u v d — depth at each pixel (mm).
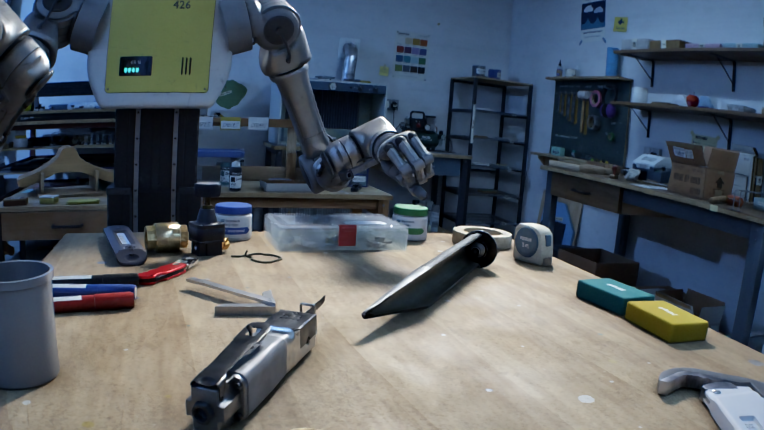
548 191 3605
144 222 1399
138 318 670
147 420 451
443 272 921
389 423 489
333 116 4698
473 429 488
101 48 1108
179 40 1144
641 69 3626
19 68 625
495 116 5328
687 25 3178
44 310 473
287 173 2612
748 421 476
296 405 505
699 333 733
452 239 1243
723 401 509
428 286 854
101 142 3278
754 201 2473
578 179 3294
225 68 1213
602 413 526
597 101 3987
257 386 479
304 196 2279
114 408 462
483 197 5494
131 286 723
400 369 597
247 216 1102
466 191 4880
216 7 1161
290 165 2607
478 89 5213
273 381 514
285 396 520
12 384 458
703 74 3112
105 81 1125
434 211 4811
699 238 3252
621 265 3393
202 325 669
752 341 2491
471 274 989
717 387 548
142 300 733
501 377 594
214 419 434
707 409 537
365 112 4751
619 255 3604
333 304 782
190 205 1426
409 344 665
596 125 4016
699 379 576
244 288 819
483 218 5547
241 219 1092
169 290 783
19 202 1958
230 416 442
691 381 580
